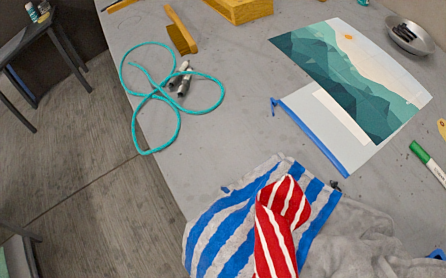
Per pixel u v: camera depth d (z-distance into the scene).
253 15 0.503
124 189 1.355
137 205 1.293
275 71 0.416
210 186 0.324
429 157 0.274
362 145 0.320
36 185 1.467
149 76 0.447
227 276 0.243
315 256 0.232
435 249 0.196
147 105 0.417
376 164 0.302
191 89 0.421
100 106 1.754
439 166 0.276
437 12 0.358
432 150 0.292
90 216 1.290
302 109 0.366
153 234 1.197
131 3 0.690
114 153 1.499
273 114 0.364
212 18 0.541
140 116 0.407
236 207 0.286
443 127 0.307
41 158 1.594
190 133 0.373
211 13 0.556
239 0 0.479
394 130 0.322
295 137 0.344
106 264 1.128
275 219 0.245
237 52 0.457
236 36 0.486
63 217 1.305
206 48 0.477
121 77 0.467
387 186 0.283
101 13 0.710
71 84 2.009
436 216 0.241
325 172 0.310
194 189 0.325
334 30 0.464
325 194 0.286
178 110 0.400
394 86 0.366
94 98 1.820
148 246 1.165
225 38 0.487
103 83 1.901
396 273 0.175
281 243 0.234
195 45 0.457
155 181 1.355
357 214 0.269
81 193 1.379
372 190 0.285
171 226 1.209
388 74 0.382
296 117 0.356
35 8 1.315
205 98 0.405
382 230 0.238
